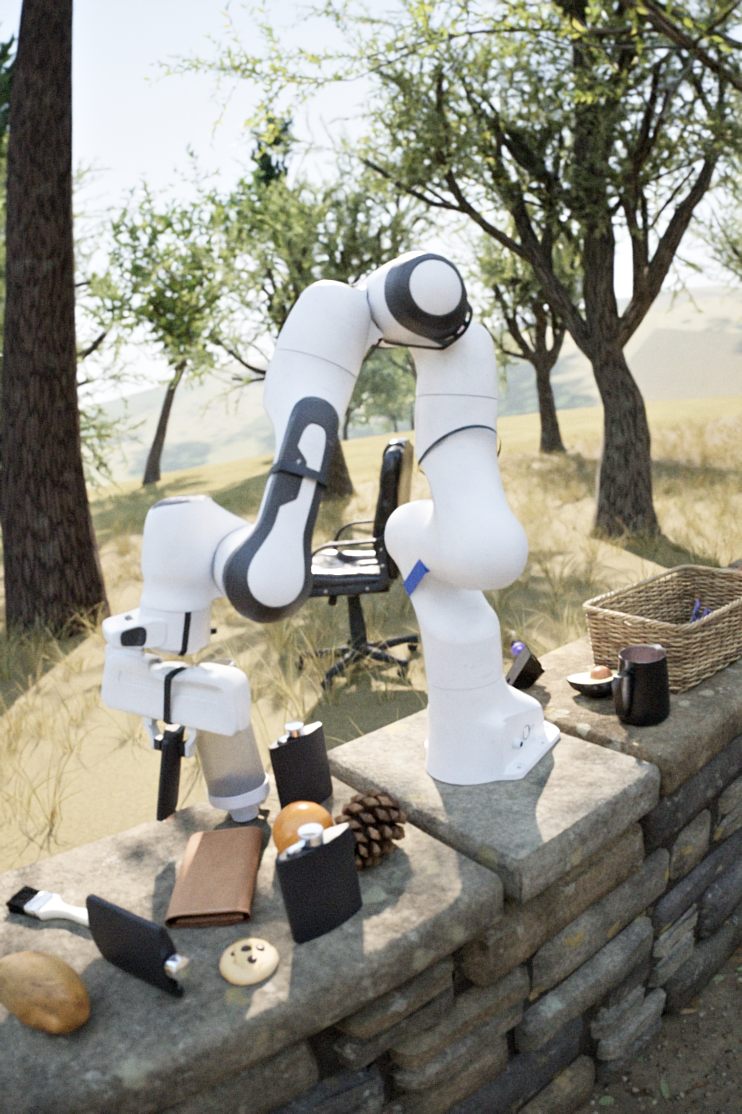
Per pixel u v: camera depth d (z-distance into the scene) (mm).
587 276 4925
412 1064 751
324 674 3235
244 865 820
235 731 838
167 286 17024
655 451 10746
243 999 622
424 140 4872
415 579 978
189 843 891
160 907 779
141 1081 531
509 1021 865
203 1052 565
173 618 820
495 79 4973
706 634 1141
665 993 1159
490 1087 894
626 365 5167
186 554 814
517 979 860
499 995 833
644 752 1000
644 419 5241
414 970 708
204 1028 584
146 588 833
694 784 1057
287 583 777
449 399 902
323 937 706
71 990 571
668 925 1127
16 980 566
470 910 744
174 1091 551
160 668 867
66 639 4697
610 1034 1053
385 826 815
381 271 858
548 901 862
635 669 1049
